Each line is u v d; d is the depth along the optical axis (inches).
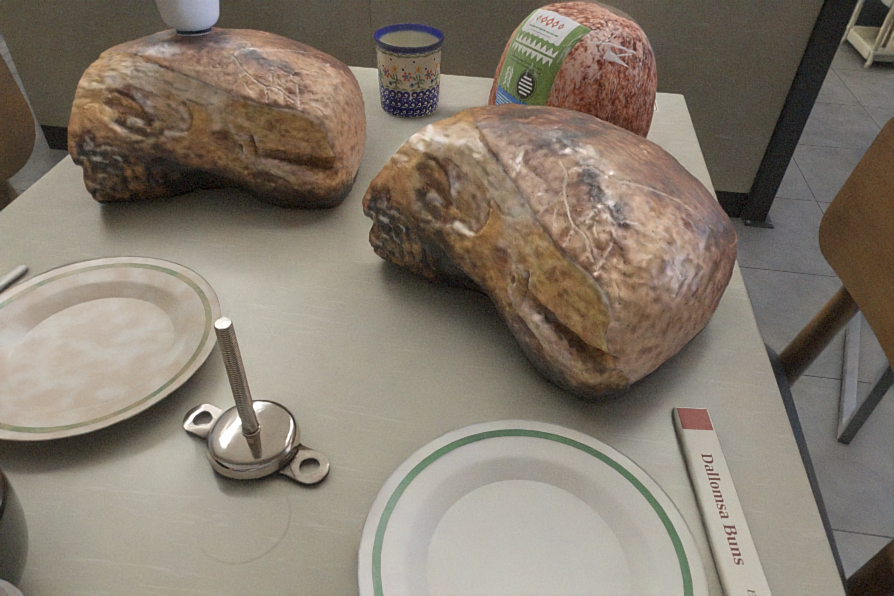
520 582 14.25
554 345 17.28
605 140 19.48
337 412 17.85
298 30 71.23
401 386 18.62
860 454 52.90
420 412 17.93
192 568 14.44
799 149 92.60
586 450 16.36
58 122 83.33
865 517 48.58
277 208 25.30
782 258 72.80
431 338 20.13
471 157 19.70
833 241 31.89
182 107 23.71
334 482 16.19
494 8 66.88
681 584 13.86
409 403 18.16
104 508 15.47
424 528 14.97
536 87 27.13
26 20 74.93
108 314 20.29
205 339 18.89
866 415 51.16
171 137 23.67
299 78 23.72
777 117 70.04
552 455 16.34
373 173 27.51
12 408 17.00
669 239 16.97
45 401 17.64
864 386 58.55
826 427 54.90
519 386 18.75
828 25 63.16
